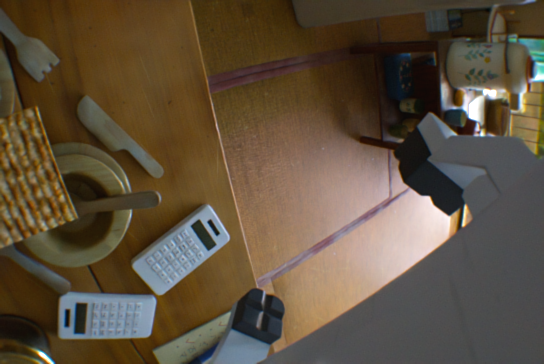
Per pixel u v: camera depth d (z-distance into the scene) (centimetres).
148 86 32.7
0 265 27.1
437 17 164.7
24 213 24.7
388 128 146.2
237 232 43.6
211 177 39.5
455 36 192.0
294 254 150.9
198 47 34.7
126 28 29.8
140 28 30.6
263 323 12.0
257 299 12.5
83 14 27.0
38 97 26.5
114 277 35.0
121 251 34.9
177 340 41.4
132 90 31.8
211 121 37.8
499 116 162.2
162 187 36.2
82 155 27.6
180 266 38.6
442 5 72.7
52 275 30.1
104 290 34.5
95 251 29.9
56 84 27.3
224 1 104.0
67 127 28.8
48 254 27.1
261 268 141.3
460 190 7.0
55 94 27.4
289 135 133.3
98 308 33.4
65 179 28.5
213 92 110.4
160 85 33.4
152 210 36.1
